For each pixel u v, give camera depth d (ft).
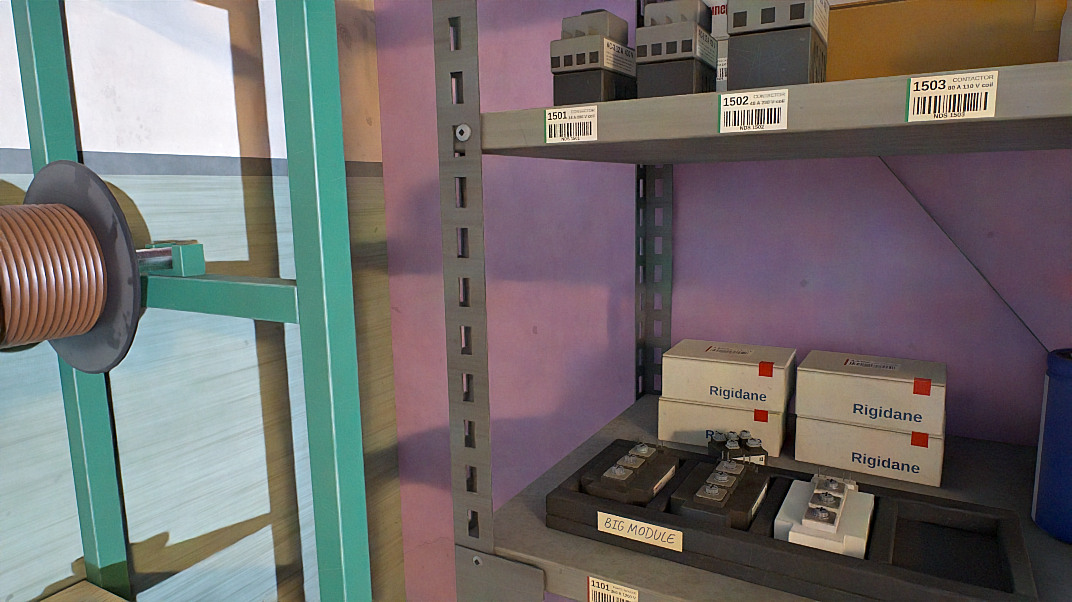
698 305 2.955
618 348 3.174
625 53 1.834
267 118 3.048
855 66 1.702
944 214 2.455
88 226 1.653
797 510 1.695
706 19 1.688
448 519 3.854
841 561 1.497
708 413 2.406
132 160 2.536
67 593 2.343
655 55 1.631
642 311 2.997
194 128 2.745
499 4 3.223
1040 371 2.381
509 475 3.596
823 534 1.576
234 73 2.889
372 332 3.726
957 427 2.532
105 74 2.435
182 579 2.814
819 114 1.250
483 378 1.704
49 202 1.742
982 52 1.575
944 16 1.600
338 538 1.727
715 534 1.625
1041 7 1.511
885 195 2.539
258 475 3.117
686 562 1.666
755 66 1.511
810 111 1.257
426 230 3.634
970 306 2.456
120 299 1.645
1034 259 2.343
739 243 2.830
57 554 2.388
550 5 3.095
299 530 3.351
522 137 1.563
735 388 2.347
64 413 2.381
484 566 1.782
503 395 3.540
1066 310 2.319
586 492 1.922
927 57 1.627
